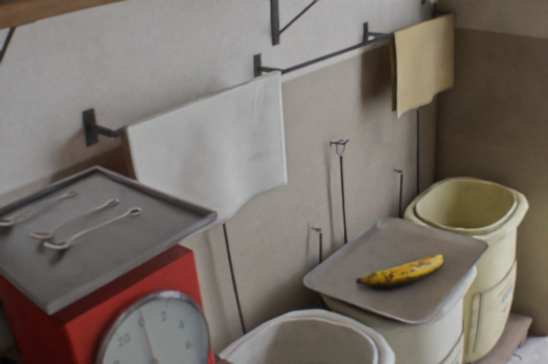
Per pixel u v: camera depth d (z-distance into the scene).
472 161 2.082
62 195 0.735
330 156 1.570
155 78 1.035
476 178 2.031
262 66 1.260
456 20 1.973
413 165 2.012
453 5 1.963
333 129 1.562
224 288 1.280
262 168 1.218
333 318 1.314
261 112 1.185
